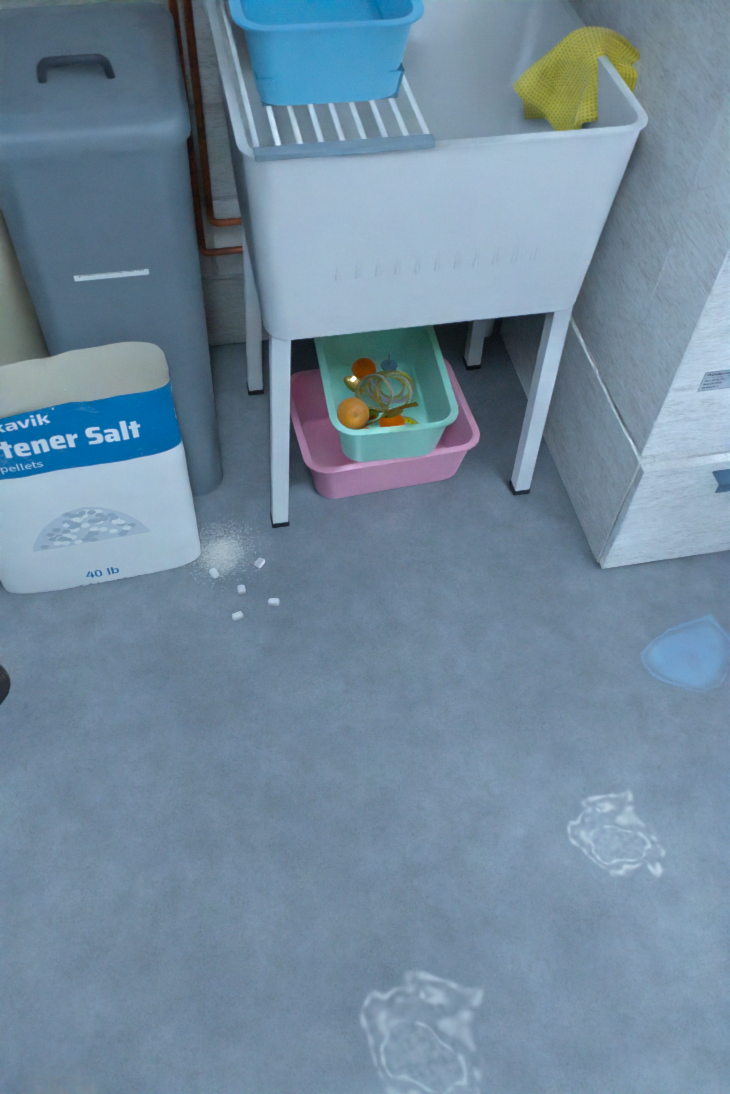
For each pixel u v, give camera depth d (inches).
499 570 75.93
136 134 52.09
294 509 78.93
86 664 69.61
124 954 57.84
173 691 68.55
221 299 86.08
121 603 72.86
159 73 55.09
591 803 64.58
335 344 80.30
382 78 51.05
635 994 57.47
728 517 72.54
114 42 56.95
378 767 65.61
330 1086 54.02
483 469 82.28
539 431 74.35
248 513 78.51
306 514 78.66
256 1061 54.64
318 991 56.97
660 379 61.07
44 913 59.10
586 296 70.66
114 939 58.33
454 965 58.10
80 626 71.52
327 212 53.02
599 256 67.50
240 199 63.88
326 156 49.55
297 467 81.69
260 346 82.19
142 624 71.81
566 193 55.17
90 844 61.76
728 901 60.97
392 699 68.76
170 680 69.07
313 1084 54.05
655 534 72.46
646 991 57.59
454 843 62.62
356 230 54.47
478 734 67.34
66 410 58.76
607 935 59.46
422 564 76.02
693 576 76.22
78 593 73.27
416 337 80.39
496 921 59.74
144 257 59.08
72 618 71.91
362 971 57.72
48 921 58.83
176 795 63.92
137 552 71.72
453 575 75.48
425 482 80.81
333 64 49.74
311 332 60.60
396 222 54.54
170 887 60.31
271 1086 53.92
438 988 57.30
